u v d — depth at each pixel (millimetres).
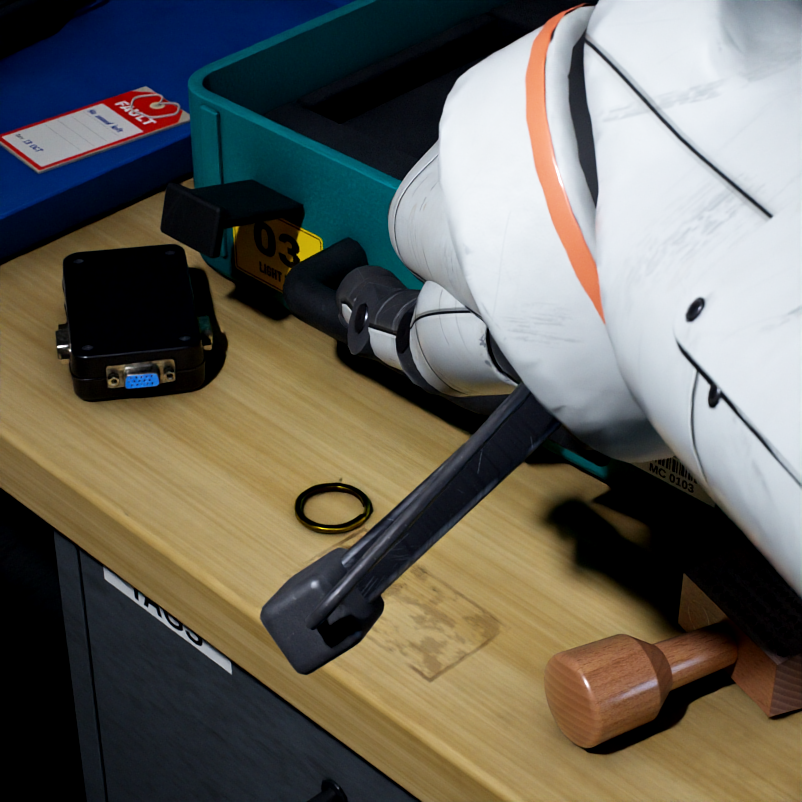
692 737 772
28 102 1181
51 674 1672
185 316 959
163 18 1273
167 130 1154
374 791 857
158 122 1158
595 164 367
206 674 924
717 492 304
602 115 362
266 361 975
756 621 778
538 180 368
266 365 972
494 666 803
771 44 359
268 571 850
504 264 373
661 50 358
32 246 1055
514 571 850
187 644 925
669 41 357
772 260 303
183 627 920
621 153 357
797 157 322
